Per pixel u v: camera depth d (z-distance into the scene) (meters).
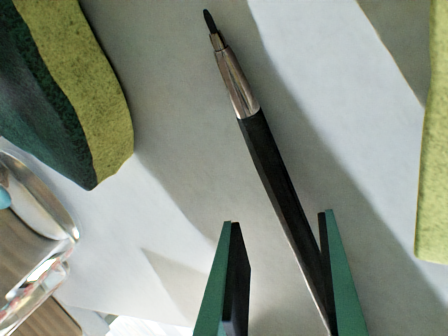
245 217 0.200
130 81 0.190
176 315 0.334
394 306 0.175
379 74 0.120
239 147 0.173
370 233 0.159
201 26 0.148
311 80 0.134
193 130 0.184
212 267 0.129
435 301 0.160
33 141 0.212
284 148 0.159
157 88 0.182
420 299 0.164
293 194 0.161
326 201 0.162
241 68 0.145
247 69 0.147
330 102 0.135
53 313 0.571
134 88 0.191
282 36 0.131
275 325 0.247
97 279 0.403
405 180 0.136
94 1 0.172
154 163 0.219
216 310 0.118
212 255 0.241
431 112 0.084
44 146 0.207
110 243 0.326
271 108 0.151
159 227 0.260
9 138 0.227
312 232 0.171
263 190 0.181
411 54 0.112
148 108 0.194
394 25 0.110
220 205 0.206
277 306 0.232
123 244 0.311
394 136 0.129
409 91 0.118
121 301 0.399
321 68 0.130
